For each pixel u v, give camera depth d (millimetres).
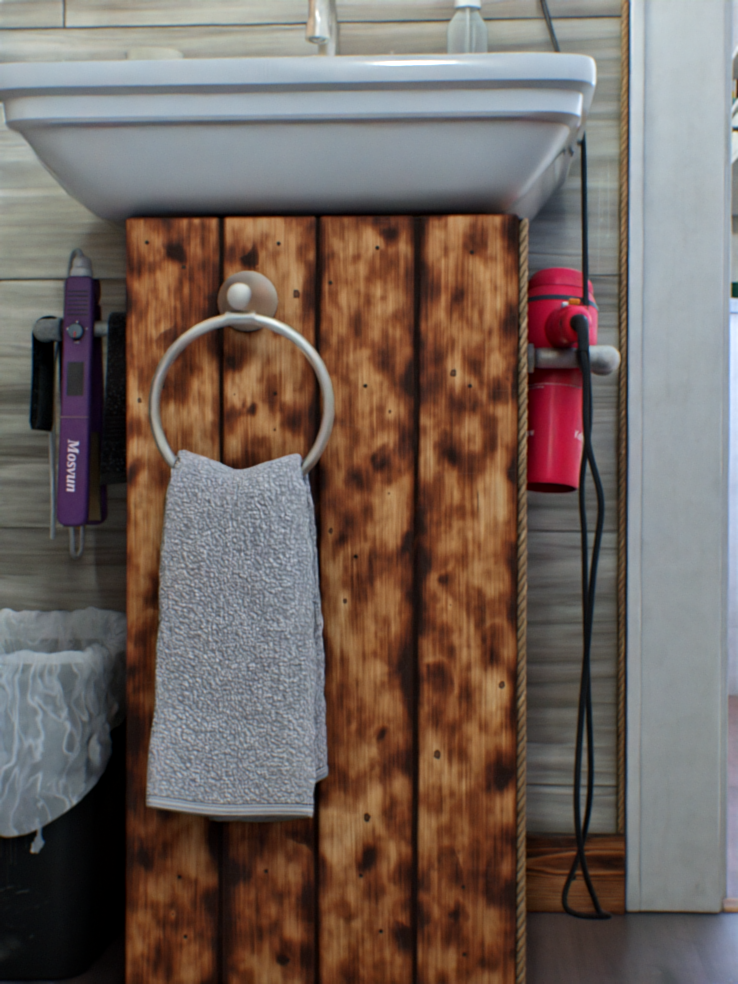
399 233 1548
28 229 1988
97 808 1706
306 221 1555
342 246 1552
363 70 1489
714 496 1922
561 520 1942
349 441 1555
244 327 1555
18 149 1987
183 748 1501
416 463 1556
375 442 1553
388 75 1488
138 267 1569
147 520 1572
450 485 1548
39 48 1983
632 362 1922
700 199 1917
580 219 1933
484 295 1542
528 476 1706
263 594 1487
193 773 1499
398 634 1554
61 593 1993
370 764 1559
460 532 1548
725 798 1979
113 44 1975
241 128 1526
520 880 1551
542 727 1948
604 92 1929
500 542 1545
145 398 1570
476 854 1552
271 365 1560
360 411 1554
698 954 1771
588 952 1776
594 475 1537
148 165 1552
